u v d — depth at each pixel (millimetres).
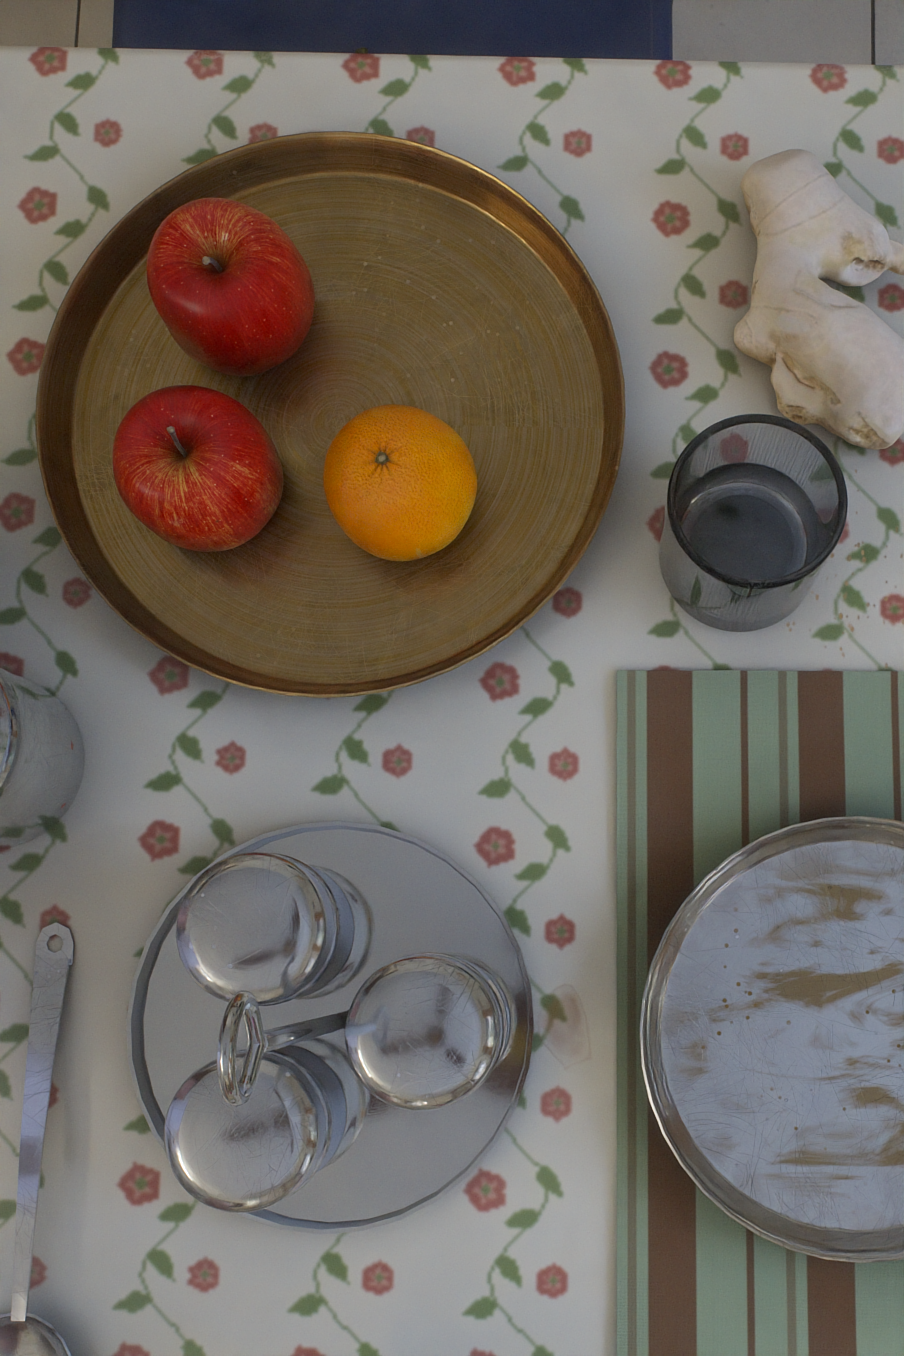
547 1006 583
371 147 614
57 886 588
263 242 560
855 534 610
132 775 594
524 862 591
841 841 587
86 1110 577
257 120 632
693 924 583
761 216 599
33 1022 574
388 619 601
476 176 610
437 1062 513
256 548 605
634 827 590
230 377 614
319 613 601
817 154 632
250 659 599
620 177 630
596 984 585
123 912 587
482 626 601
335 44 971
